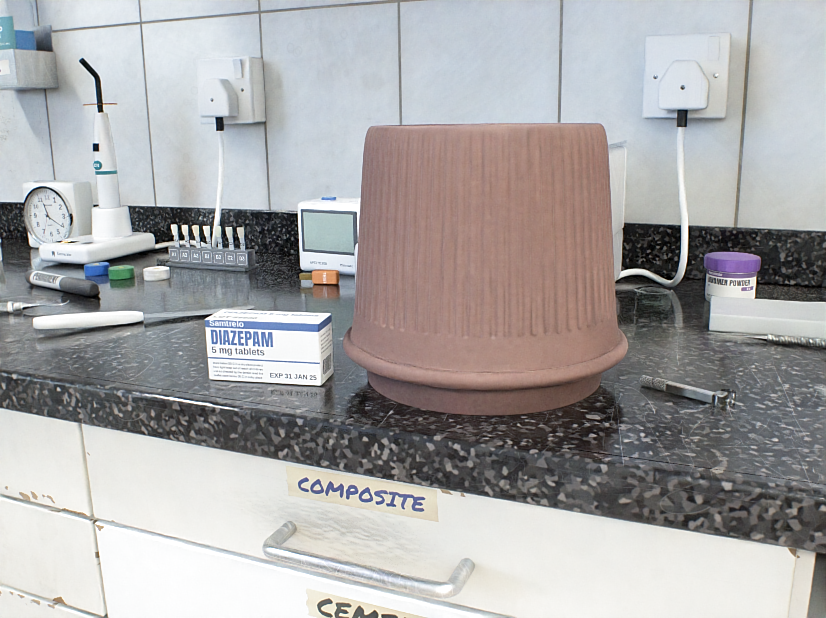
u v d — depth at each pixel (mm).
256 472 537
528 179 454
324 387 542
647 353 608
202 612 589
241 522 553
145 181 1158
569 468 426
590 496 425
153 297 829
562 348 477
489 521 475
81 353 630
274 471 531
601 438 449
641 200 890
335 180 1035
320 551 531
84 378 568
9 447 635
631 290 827
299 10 1000
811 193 820
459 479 454
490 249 459
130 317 716
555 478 430
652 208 887
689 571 432
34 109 1212
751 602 422
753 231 842
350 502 511
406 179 472
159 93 1113
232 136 1082
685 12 828
